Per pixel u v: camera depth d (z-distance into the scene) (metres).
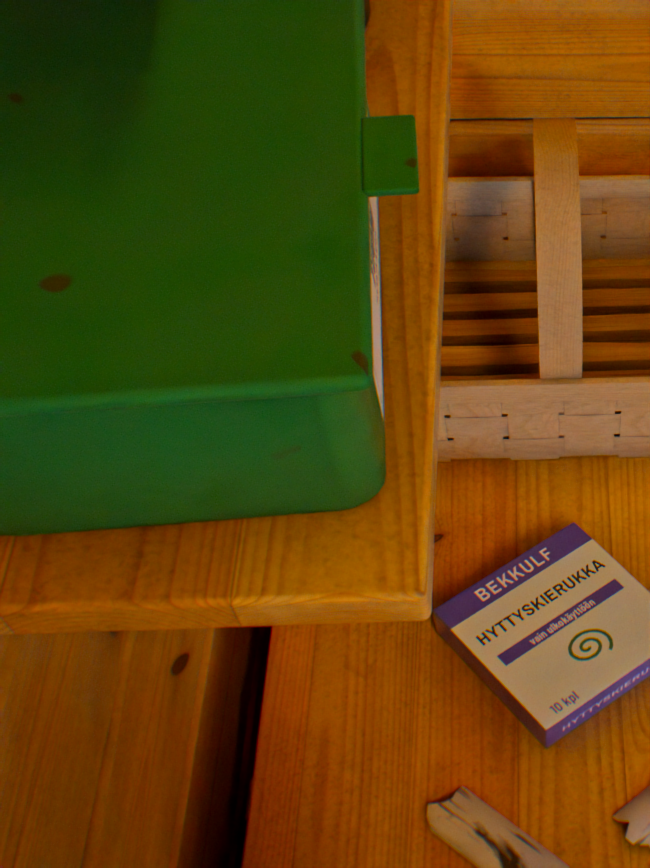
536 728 0.943
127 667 0.788
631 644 0.968
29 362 0.397
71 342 0.402
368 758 0.950
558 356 1.004
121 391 0.391
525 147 1.233
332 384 0.396
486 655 0.960
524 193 1.176
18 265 0.421
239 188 0.446
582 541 1.022
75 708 0.695
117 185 0.445
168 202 0.441
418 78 0.620
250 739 1.094
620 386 1.027
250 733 1.097
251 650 1.102
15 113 0.466
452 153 1.235
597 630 0.975
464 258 1.250
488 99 1.182
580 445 1.099
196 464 0.430
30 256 0.424
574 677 0.951
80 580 0.450
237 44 0.494
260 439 0.422
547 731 0.929
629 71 1.163
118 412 0.402
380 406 0.467
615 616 0.982
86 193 0.442
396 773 0.943
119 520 0.453
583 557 1.013
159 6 0.507
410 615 0.460
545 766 0.949
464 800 0.926
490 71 1.155
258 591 0.449
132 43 0.493
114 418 0.404
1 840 0.600
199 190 0.445
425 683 0.987
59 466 0.422
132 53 0.489
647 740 0.963
